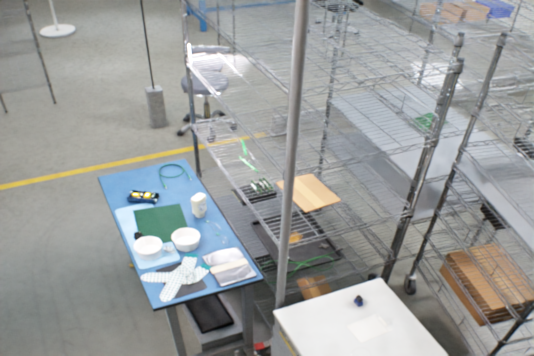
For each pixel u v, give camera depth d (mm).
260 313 2758
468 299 2487
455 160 2406
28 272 3204
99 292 3104
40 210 3670
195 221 2485
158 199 2604
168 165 2830
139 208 2541
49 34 6116
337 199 2294
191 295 2130
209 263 2260
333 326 2158
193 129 2768
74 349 2775
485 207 2601
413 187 2494
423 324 2986
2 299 3023
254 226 2643
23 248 3367
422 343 2096
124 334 2872
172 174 2768
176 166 2824
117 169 4078
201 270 2238
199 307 2761
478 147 2710
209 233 2423
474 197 2661
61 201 3755
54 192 3833
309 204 2262
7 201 3734
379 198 2857
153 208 2544
